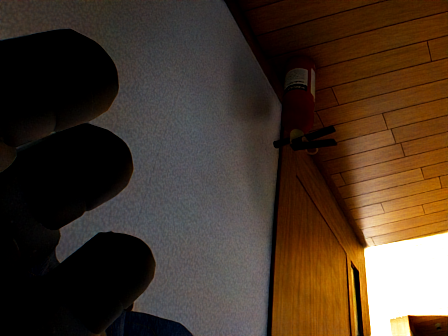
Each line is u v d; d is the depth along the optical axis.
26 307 0.067
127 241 0.081
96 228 0.516
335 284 1.540
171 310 0.622
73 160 0.068
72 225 0.480
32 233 0.064
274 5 1.142
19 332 0.063
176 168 0.716
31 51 0.053
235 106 1.001
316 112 1.449
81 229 0.492
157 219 0.638
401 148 1.638
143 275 0.082
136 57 0.664
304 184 1.441
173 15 0.801
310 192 1.486
